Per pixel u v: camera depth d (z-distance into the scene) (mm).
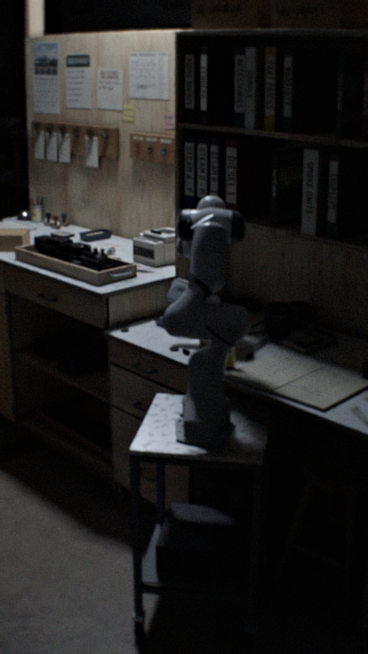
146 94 3741
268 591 2853
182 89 3189
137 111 3812
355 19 2643
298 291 3322
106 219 4148
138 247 3582
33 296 3589
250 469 2367
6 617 2688
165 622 2687
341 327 3196
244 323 2427
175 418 2616
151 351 3017
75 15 9930
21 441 3979
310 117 2875
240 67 2935
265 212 3206
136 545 2506
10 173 10555
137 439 2474
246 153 3062
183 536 2635
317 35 2706
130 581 2912
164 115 3682
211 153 3134
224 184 3162
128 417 3251
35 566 2987
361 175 2811
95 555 3068
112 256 3721
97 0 9566
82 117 4128
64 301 3416
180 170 3277
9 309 3809
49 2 10267
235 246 3529
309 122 2877
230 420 2579
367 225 2899
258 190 3152
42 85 4329
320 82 2872
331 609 2743
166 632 2636
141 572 2548
